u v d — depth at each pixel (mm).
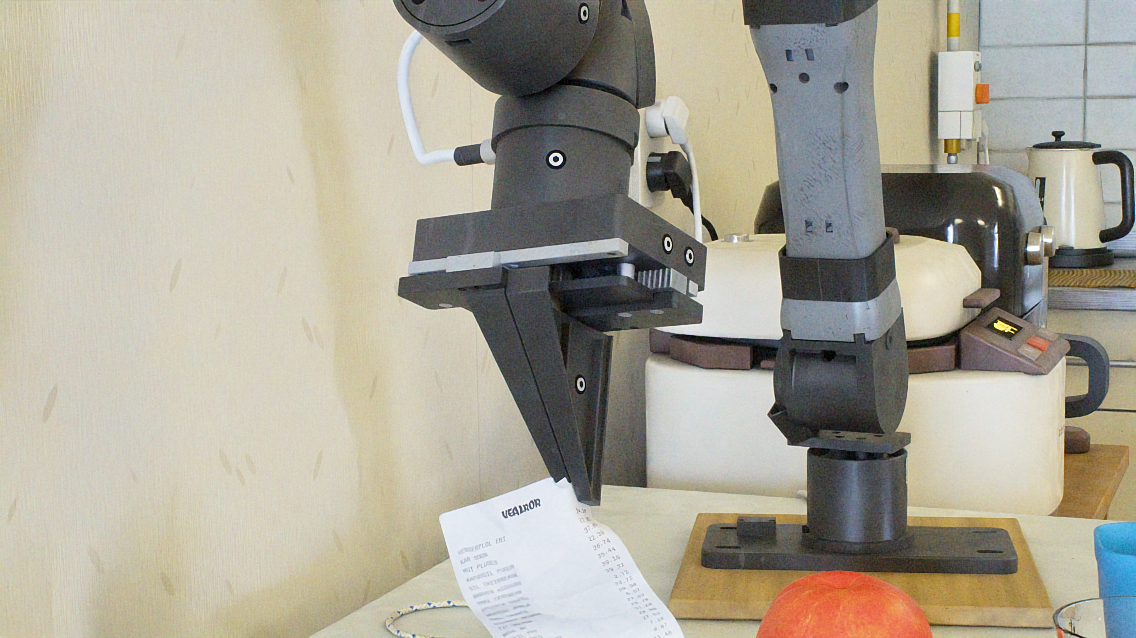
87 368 957
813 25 978
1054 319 2955
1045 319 1861
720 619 1025
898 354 1079
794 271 1043
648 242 702
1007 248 1685
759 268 1433
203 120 1050
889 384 1067
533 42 686
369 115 1235
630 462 1740
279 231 1131
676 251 721
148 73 999
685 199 1758
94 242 959
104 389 971
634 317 734
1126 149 3407
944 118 3031
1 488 896
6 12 888
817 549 1091
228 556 1089
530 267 718
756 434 1436
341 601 1220
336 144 1194
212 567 1073
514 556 746
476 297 713
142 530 1007
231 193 1079
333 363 1200
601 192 721
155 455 1016
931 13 3046
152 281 1008
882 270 1040
